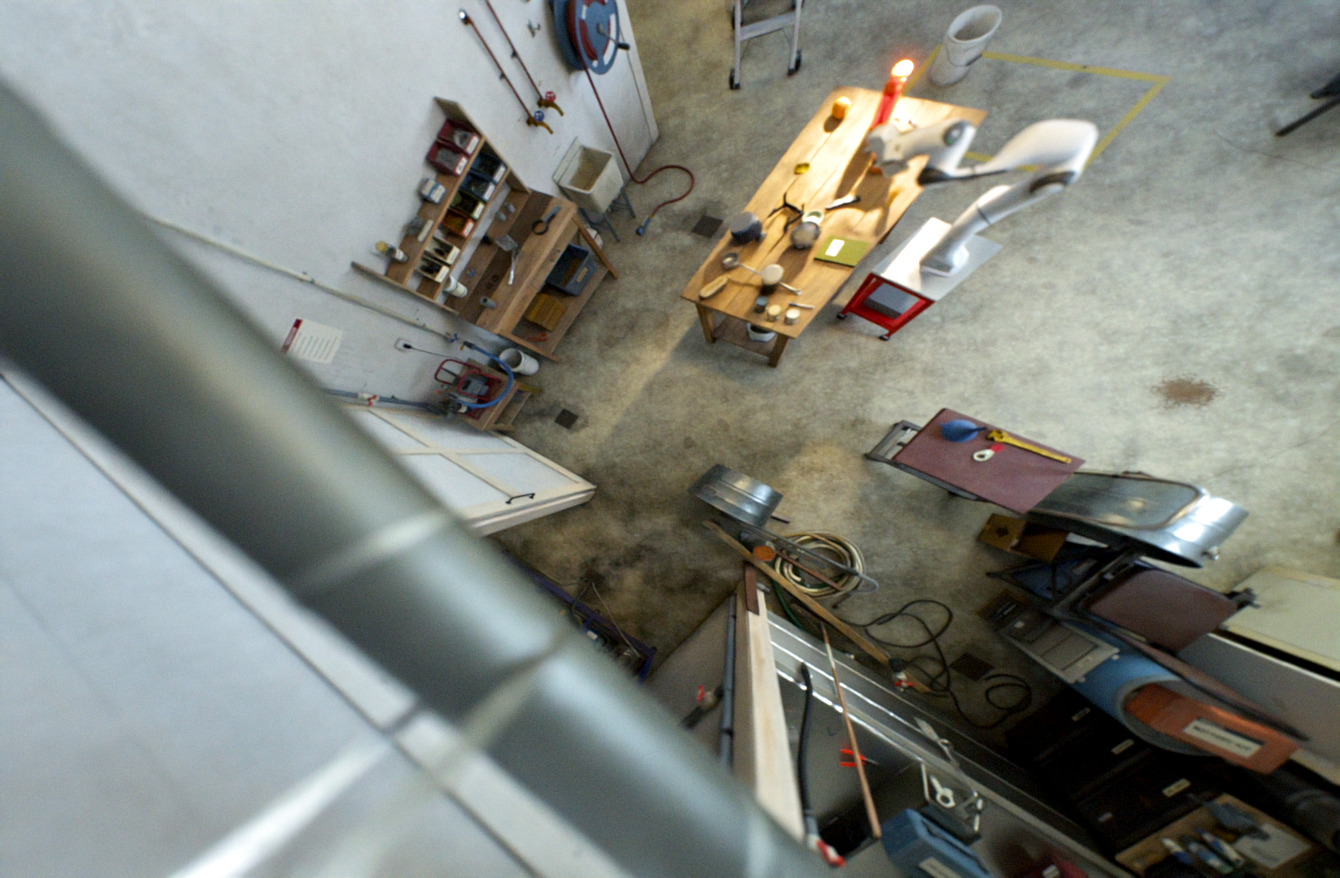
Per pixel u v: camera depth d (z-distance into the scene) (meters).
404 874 0.567
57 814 0.482
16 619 0.649
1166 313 1.946
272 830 0.282
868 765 1.712
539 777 0.369
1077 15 2.009
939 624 2.305
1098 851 1.558
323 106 1.368
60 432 1.090
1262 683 1.507
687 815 0.421
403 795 0.230
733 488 2.088
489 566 0.418
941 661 2.309
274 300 1.650
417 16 1.395
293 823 0.566
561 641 0.425
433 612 0.351
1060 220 2.061
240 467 0.311
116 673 0.640
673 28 2.668
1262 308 1.841
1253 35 1.817
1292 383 1.819
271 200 1.431
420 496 0.407
